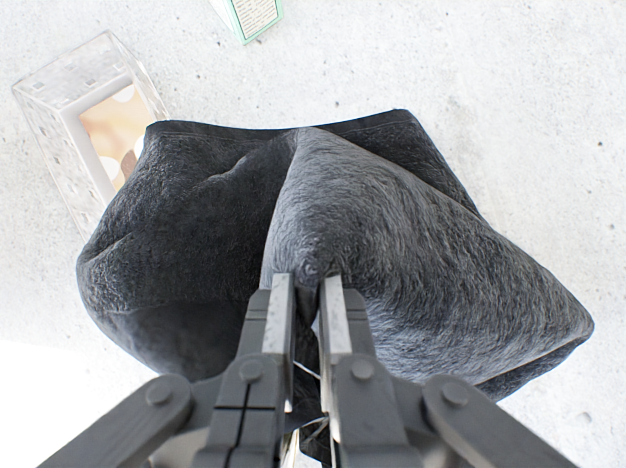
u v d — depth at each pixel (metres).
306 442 0.210
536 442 0.062
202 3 0.264
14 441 0.255
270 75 0.260
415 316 0.144
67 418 0.254
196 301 0.189
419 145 0.241
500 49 0.254
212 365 0.176
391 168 0.166
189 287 0.189
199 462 0.055
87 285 0.175
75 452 0.061
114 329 0.177
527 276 0.183
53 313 0.258
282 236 0.127
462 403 0.068
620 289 0.244
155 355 0.171
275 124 0.258
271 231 0.141
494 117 0.252
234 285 0.212
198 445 0.072
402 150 0.242
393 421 0.066
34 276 0.260
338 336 0.088
